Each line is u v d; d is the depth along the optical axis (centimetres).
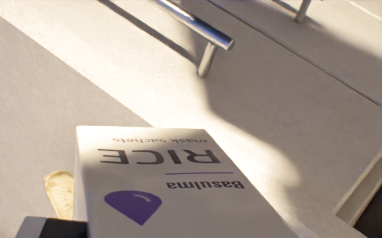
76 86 40.6
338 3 64.8
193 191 14.8
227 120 42.0
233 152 37.6
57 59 40.7
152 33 48.2
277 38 53.9
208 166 16.7
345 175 41.0
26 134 45.9
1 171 50.0
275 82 47.8
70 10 47.3
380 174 45.6
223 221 13.2
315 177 39.9
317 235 34.0
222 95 44.2
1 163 49.5
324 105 47.3
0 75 45.1
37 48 41.4
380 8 67.5
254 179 36.2
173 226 12.7
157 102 39.3
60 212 38.6
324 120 45.6
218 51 49.0
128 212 13.2
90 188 14.4
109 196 14.0
